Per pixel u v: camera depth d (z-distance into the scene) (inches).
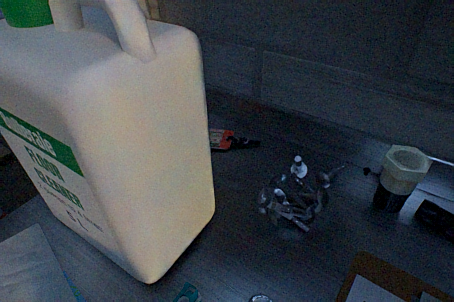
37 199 16.67
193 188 12.20
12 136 10.66
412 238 14.40
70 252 14.09
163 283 12.88
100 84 7.04
